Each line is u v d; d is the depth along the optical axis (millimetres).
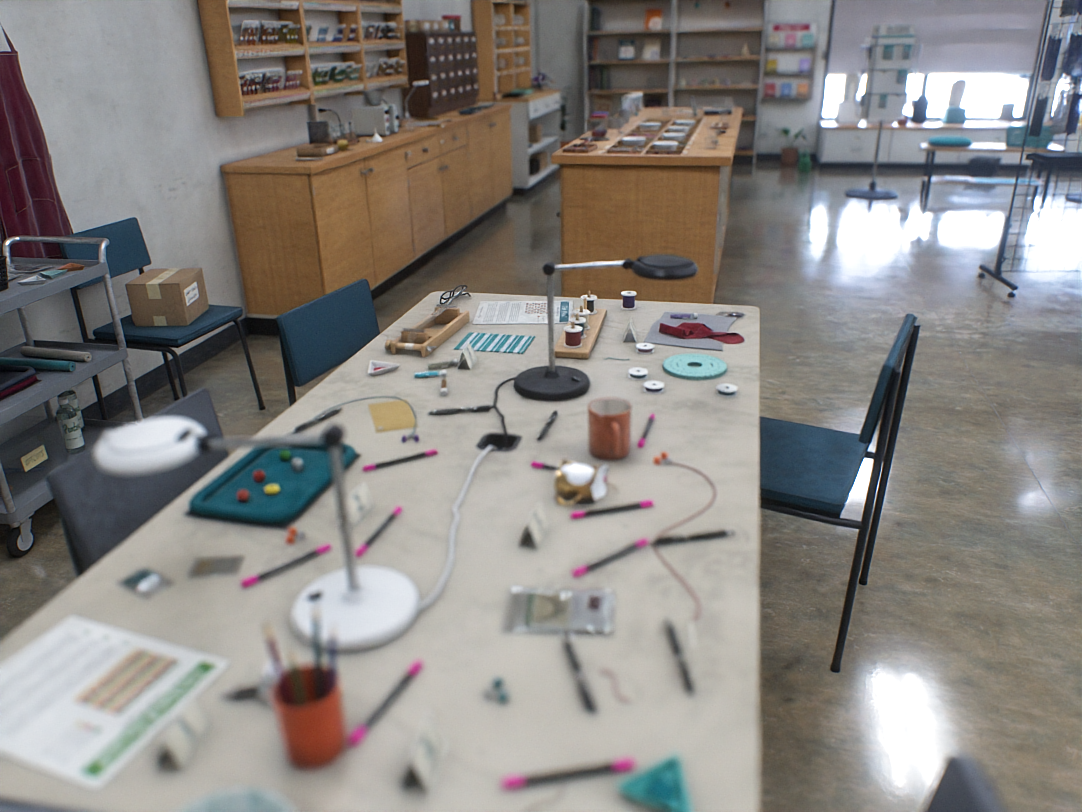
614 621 1166
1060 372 3893
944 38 9223
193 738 970
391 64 5855
